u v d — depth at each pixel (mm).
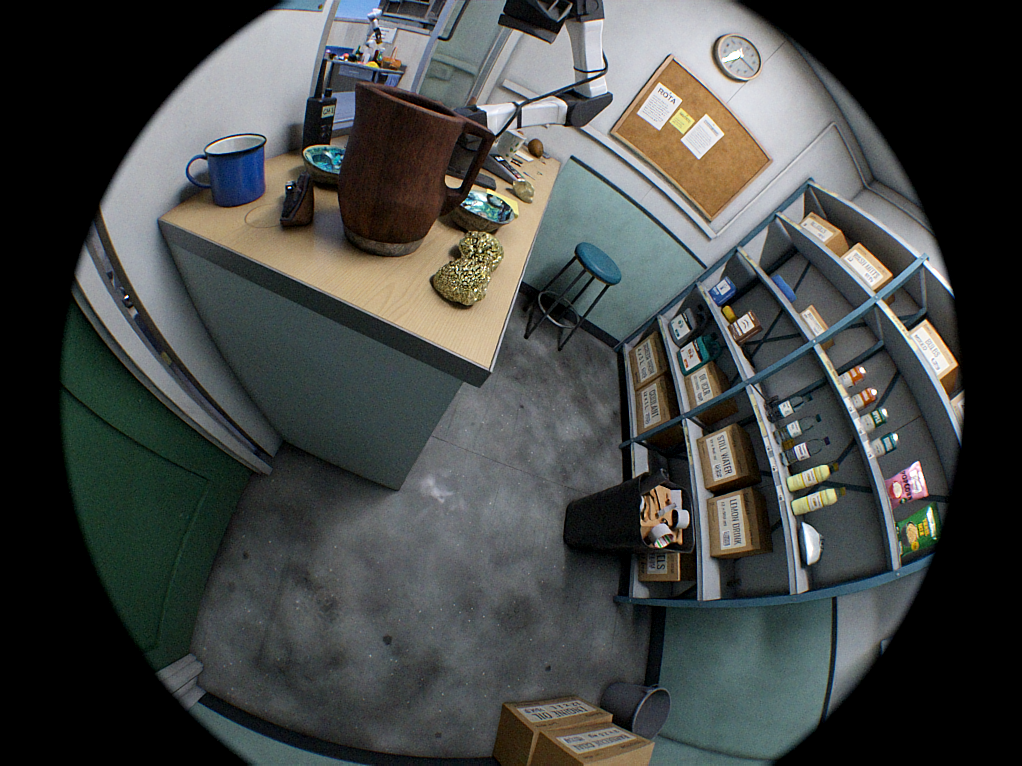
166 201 148
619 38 619
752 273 1391
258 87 161
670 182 1153
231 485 618
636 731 660
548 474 1355
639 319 1952
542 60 790
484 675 766
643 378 1800
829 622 435
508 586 998
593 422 1690
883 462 501
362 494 925
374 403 411
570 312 2045
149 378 223
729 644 755
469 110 392
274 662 481
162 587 283
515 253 434
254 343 344
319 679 525
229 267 215
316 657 565
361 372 344
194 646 339
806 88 399
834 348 841
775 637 600
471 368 288
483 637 850
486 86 861
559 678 856
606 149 1110
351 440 603
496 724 660
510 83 897
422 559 912
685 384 1471
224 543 589
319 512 819
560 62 785
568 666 900
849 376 605
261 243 220
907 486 306
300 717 405
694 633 935
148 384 238
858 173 554
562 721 602
